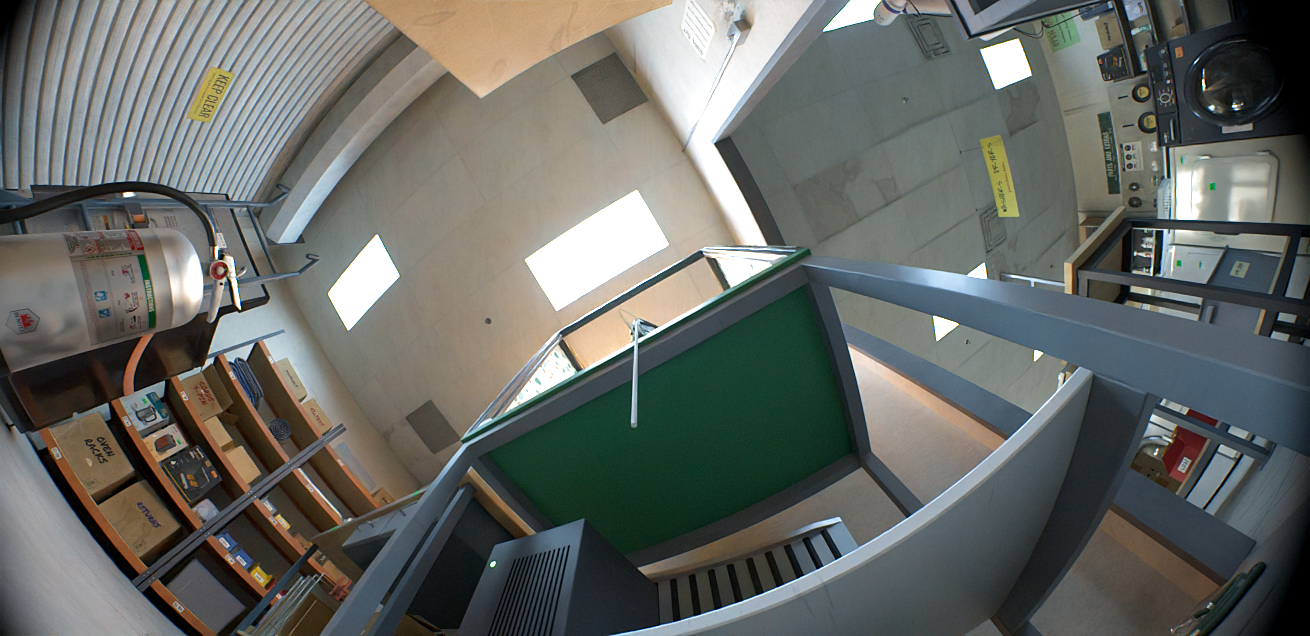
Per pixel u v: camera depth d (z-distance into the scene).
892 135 2.179
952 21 1.635
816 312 0.589
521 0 0.446
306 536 1.812
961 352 2.842
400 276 2.672
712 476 0.734
